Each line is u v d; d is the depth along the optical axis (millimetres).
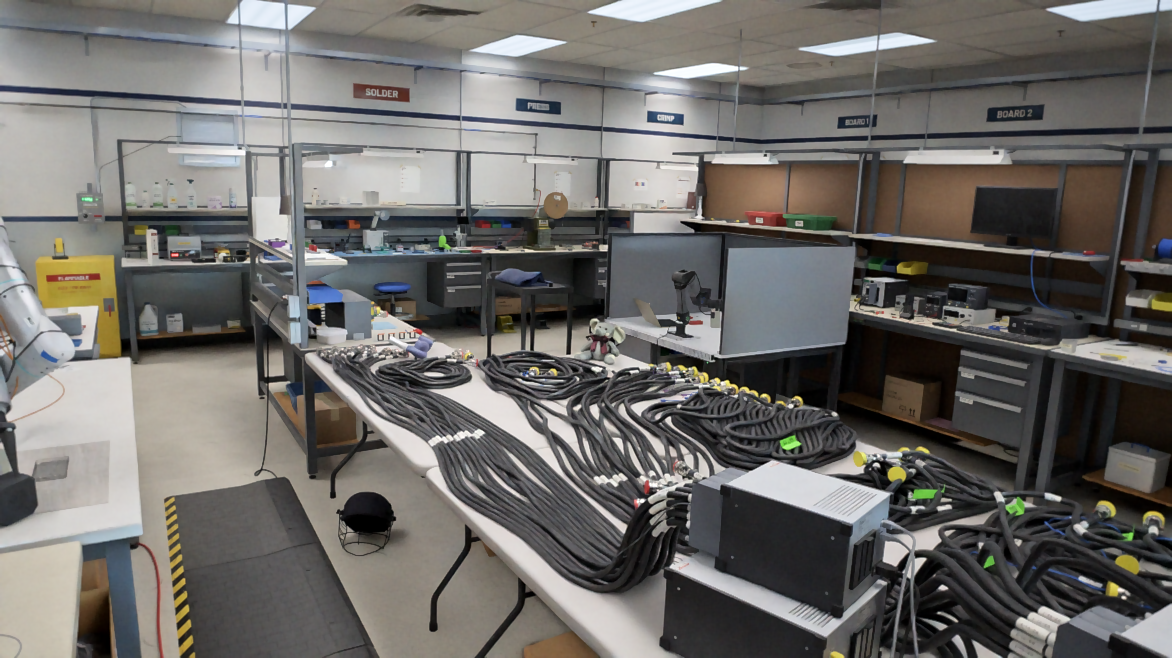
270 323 4802
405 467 4430
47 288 6289
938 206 5173
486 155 8647
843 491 1435
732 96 9989
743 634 1382
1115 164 4201
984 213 4726
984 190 4713
